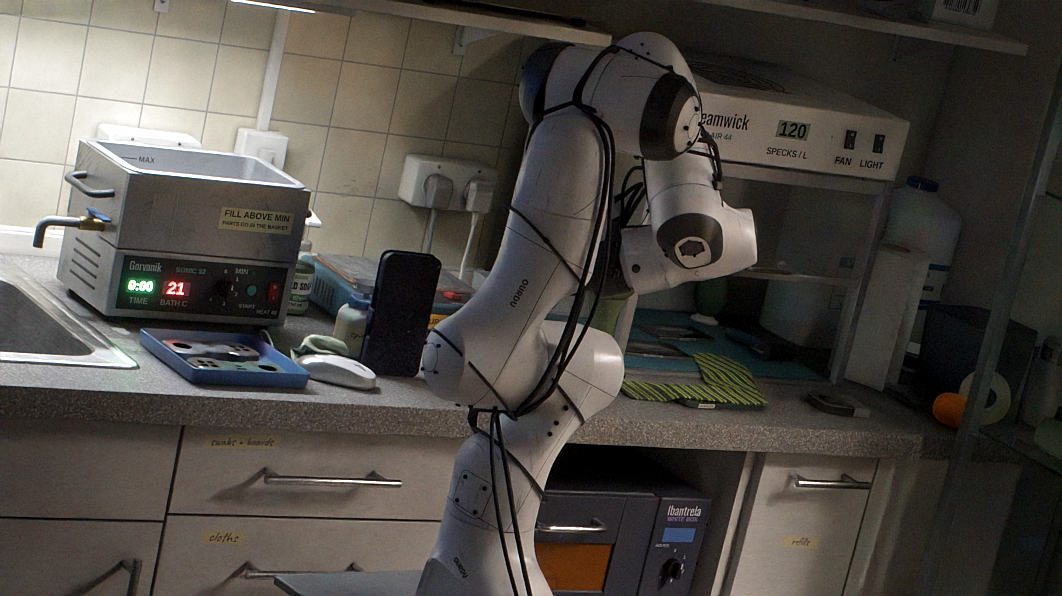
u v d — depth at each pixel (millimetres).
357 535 3829
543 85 3308
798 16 4360
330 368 3751
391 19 4201
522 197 3267
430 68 4271
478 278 4246
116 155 3843
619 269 3777
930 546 4300
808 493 4267
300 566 3796
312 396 3683
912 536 4427
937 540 4289
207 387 3604
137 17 3972
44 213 4007
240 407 3601
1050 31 4665
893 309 4467
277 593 3792
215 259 3818
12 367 3480
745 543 4234
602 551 4264
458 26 4265
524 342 3286
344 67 4188
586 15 4088
